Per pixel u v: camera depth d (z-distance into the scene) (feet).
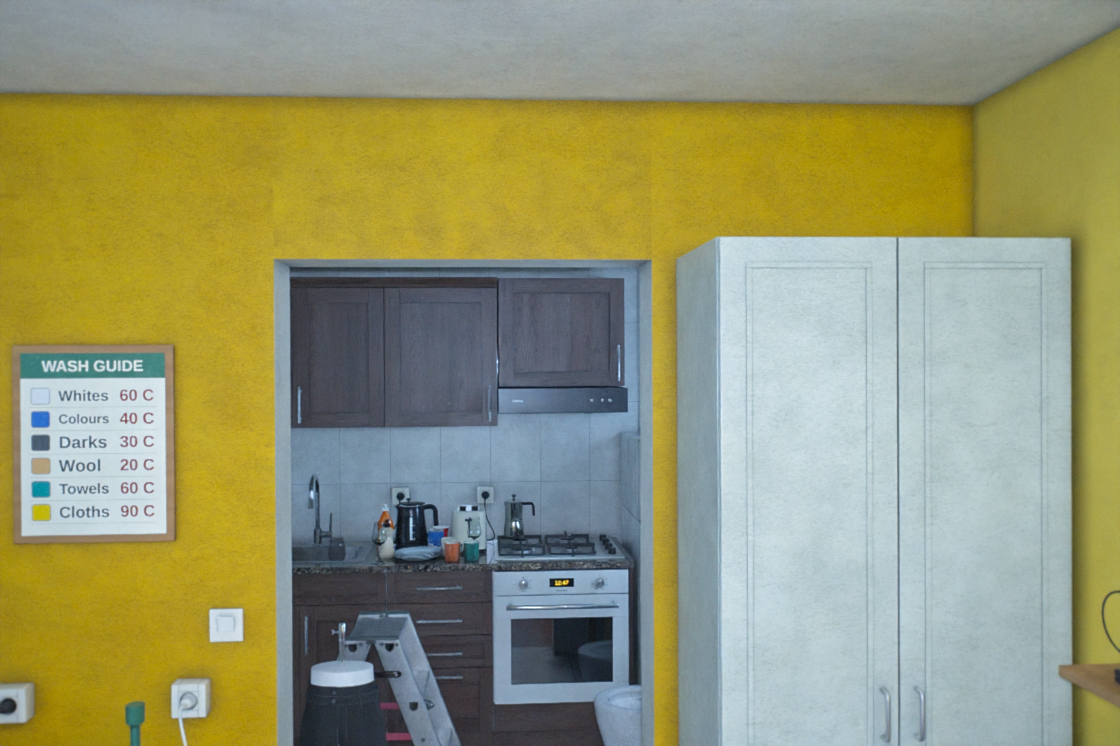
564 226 8.297
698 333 7.479
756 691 6.857
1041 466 6.989
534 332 15.594
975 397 6.954
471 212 8.243
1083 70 6.964
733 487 6.838
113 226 8.044
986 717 6.972
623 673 14.728
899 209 8.494
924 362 6.927
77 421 7.990
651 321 8.383
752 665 6.846
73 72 7.443
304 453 16.406
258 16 6.279
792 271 6.858
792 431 6.865
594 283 15.629
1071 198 7.115
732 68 7.437
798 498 6.870
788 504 6.866
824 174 8.447
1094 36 6.755
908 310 6.917
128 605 8.068
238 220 8.112
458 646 14.721
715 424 6.949
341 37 6.688
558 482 16.700
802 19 6.390
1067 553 7.006
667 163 8.354
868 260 6.895
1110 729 6.708
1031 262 6.971
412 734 12.333
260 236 8.125
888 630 6.919
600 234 8.318
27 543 7.973
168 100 8.068
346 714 9.479
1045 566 6.987
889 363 6.910
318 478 16.063
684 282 7.987
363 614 13.566
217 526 8.114
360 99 8.175
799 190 8.433
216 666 8.119
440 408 15.499
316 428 16.418
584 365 15.651
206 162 8.092
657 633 8.370
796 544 6.871
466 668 14.705
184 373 8.089
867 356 6.890
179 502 8.092
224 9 6.153
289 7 6.125
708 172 8.378
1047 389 6.989
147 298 8.065
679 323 8.200
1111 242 6.666
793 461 6.866
